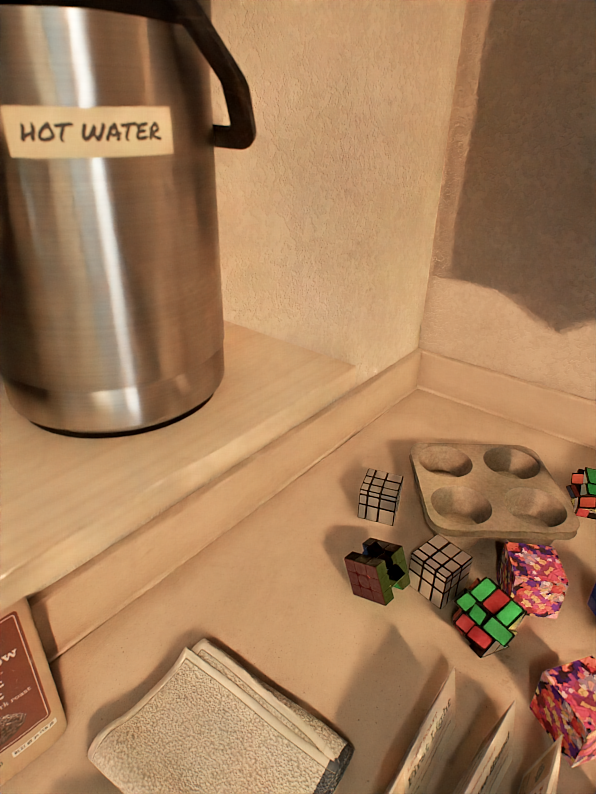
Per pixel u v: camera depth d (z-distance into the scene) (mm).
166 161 316
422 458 921
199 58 321
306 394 447
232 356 509
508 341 1080
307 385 461
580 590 734
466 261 1074
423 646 656
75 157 289
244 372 480
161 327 355
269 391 450
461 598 646
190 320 371
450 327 1149
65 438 385
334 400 997
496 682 617
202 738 540
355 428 1065
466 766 539
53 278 319
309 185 747
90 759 519
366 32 737
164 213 327
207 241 368
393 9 766
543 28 854
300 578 745
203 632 668
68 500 327
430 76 897
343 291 901
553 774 466
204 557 776
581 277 952
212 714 559
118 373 354
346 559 707
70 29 264
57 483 341
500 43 899
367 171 844
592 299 954
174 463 361
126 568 686
